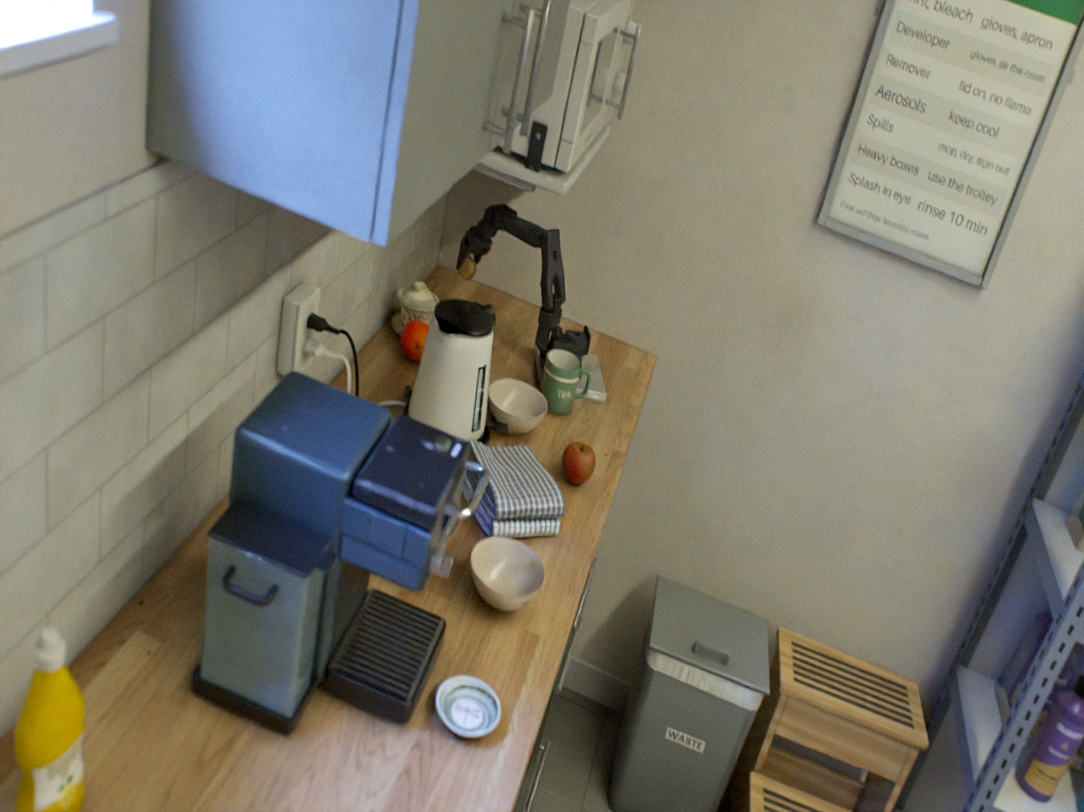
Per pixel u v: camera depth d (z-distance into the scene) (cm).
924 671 258.7
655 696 242.0
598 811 258.9
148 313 126.7
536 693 148.8
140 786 119.8
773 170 226.5
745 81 221.7
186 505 151.6
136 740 124.6
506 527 173.0
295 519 128.1
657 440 257.1
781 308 236.7
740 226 232.8
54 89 99.9
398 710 135.2
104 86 107.4
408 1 103.3
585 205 241.2
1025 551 240.6
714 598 256.5
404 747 134.6
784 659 247.4
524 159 195.9
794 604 262.4
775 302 236.6
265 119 112.1
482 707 142.5
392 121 108.2
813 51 215.8
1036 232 215.9
